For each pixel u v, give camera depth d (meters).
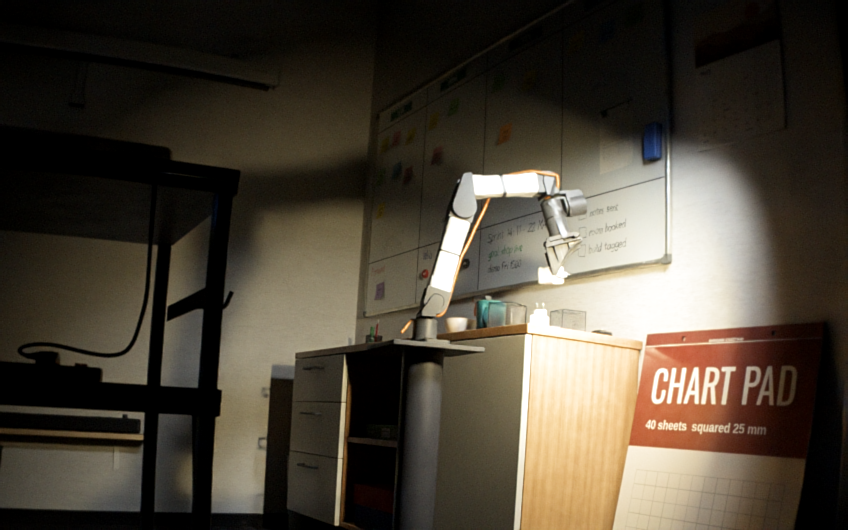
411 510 2.071
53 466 3.283
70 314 3.289
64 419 3.173
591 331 2.420
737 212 1.920
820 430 1.693
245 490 3.690
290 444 3.437
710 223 2.002
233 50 3.551
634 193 2.240
